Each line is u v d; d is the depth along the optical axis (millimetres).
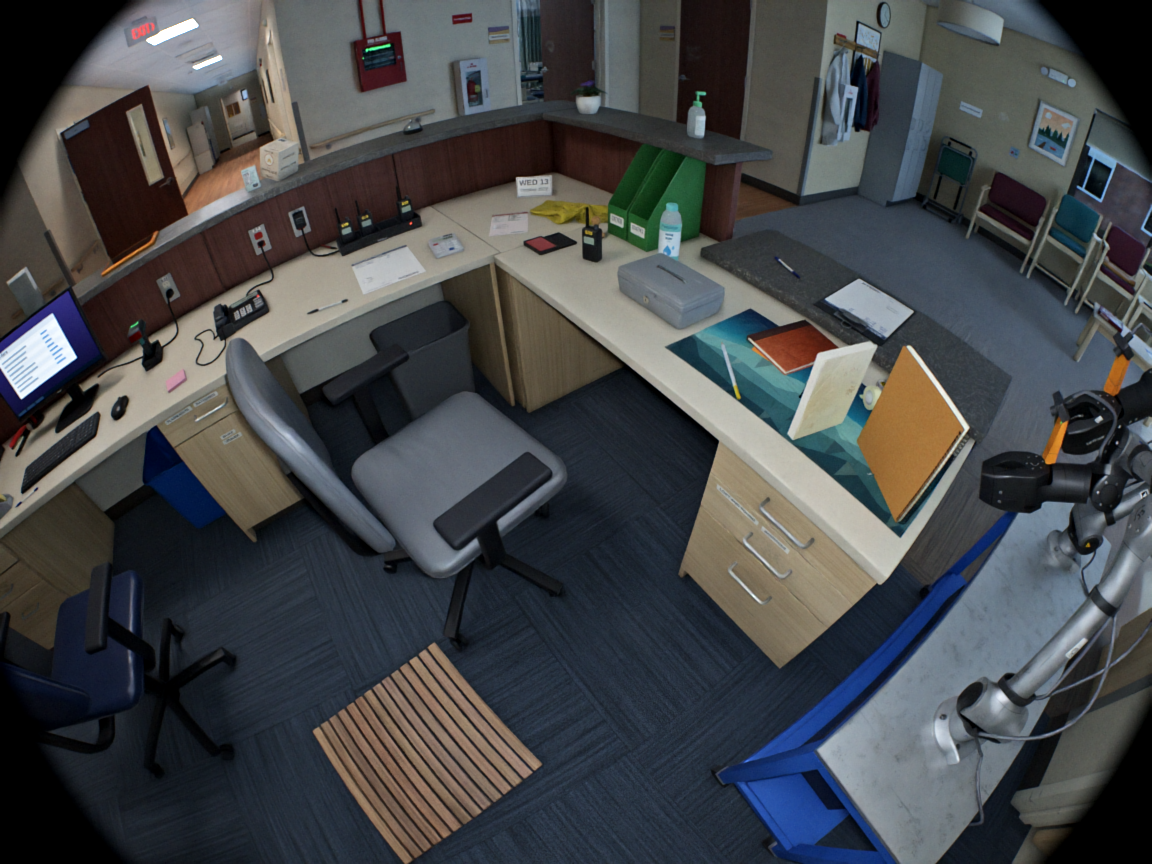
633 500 1720
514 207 1780
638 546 1591
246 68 8945
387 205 1756
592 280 1340
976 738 430
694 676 1277
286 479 1510
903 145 3571
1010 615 615
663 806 1014
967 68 3030
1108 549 655
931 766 472
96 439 962
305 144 3094
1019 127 2925
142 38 1738
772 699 1205
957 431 590
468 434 1275
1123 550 295
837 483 837
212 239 1347
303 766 1035
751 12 2952
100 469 1419
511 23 3344
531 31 8180
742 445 909
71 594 1031
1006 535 734
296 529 1629
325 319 1270
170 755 945
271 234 1507
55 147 1853
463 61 3272
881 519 775
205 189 6890
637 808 1014
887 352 1065
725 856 891
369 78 2960
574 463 1841
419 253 1525
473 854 914
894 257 3238
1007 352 2402
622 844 942
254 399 630
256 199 1288
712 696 1230
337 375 2113
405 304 2108
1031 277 3433
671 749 1129
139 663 778
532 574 1414
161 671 1052
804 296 1233
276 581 1471
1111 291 2799
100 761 829
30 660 990
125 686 704
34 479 826
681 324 1153
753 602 1157
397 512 1114
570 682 1280
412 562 1552
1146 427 1886
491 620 1416
